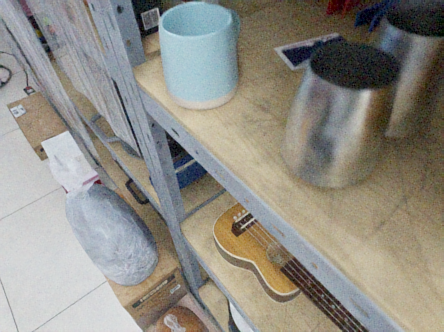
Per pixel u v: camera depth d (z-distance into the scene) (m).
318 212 0.312
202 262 0.786
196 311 1.141
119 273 0.910
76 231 0.844
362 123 0.253
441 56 0.282
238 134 0.384
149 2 0.504
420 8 0.319
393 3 0.513
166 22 0.388
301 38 0.509
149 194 0.915
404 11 0.322
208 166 0.406
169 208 0.754
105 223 0.818
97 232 0.812
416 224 0.300
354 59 0.289
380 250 0.286
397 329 0.257
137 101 0.498
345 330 0.606
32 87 2.252
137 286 1.014
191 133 0.400
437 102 0.323
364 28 0.517
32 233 1.531
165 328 0.977
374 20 0.491
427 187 0.324
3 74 2.364
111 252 0.841
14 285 1.379
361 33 0.509
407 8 0.320
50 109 1.932
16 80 2.312
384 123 0.263
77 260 1.434
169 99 0.432
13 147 1.894
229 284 0.733
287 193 0.328
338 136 0.263
